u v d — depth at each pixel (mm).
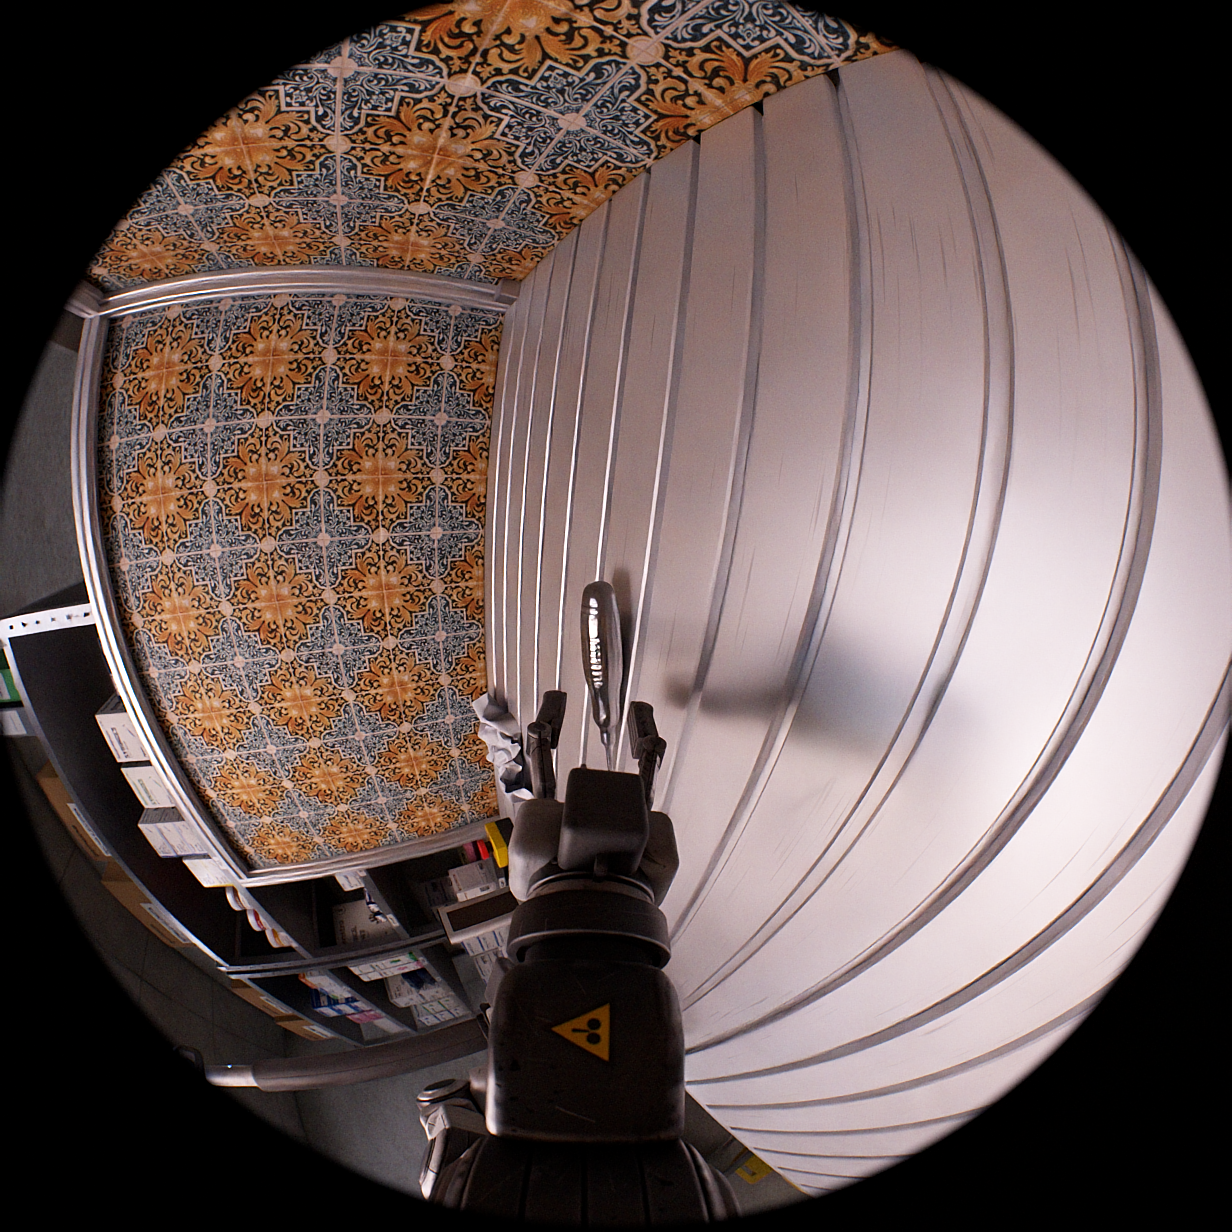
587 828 82
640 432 216
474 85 69
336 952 608
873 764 118
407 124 88
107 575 185
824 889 132
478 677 598
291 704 414
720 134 106
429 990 897
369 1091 620
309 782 454
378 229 206
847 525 133
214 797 341
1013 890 59
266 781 404
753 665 167
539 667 391
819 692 139
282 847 435
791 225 104
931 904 93
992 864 70
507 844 579
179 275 119
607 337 231
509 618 459
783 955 147
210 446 255
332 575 412
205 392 226
